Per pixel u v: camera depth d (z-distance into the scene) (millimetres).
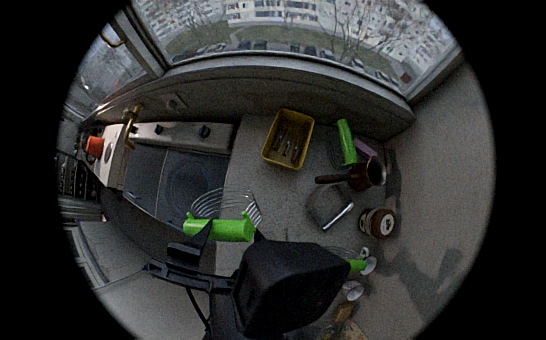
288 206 331
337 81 220
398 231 238
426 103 165
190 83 257
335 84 229
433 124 154
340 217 305
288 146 351
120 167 447
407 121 239
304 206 331
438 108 127
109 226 803
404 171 266
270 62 229
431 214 143
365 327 130
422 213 173
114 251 526
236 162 355
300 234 315
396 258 203
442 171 130
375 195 335
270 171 351
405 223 221
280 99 308
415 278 108
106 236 589
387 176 343
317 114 341
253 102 335
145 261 809
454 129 89
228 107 368
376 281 229
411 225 198
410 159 245
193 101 338
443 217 105
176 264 68
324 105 297
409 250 172
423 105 177
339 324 219
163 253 992
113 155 378
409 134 248
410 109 217
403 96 217
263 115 388
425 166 187
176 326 269
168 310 386
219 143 378
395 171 306
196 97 318
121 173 455
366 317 161
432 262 87
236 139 370
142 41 106
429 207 155
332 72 226
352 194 337
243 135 373
